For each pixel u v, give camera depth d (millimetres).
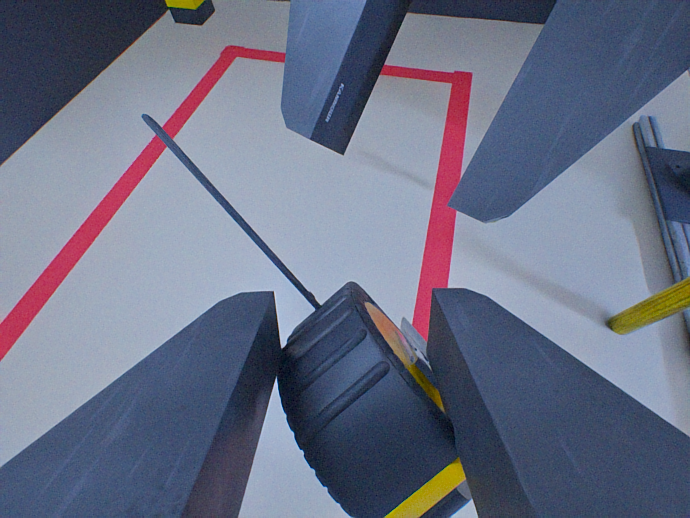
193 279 404
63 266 419
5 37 492
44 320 382
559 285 387
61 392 341
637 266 396
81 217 459
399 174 483
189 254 423
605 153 494
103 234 443
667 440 54
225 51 668
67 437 57
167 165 506
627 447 53
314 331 104
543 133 77
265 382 89
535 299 378
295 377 94
